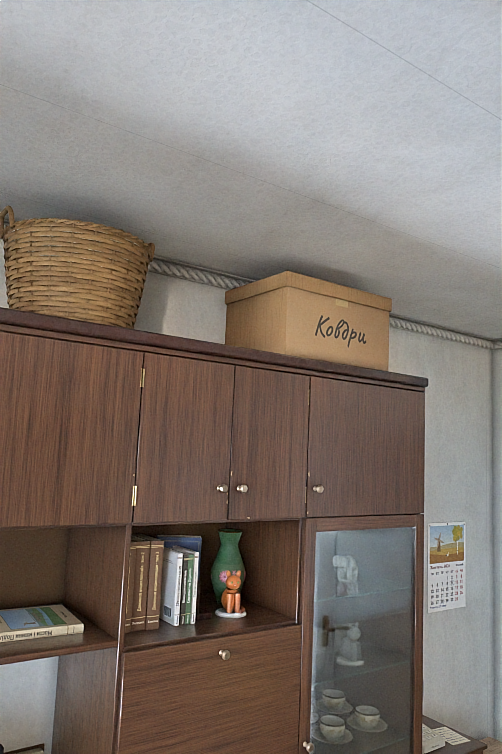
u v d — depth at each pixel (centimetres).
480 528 319.6
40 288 158.6
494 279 225.2
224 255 211.8
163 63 107.3
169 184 156.6
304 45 100.9
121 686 153.3
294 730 183.2
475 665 308.3
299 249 202.0
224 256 212.9
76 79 113.2
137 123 127.7
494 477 328.9
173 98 118.0
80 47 104.0
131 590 170.1
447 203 160.5
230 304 227.3
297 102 117.4
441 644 294.2
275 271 227.8
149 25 97.8
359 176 147.3
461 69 105.2
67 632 157.9
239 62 106.1
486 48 99.6
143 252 172.7
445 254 200.3
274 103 118.1
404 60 103.6
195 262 221.2
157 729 157.6
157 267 215.8
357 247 197.5
